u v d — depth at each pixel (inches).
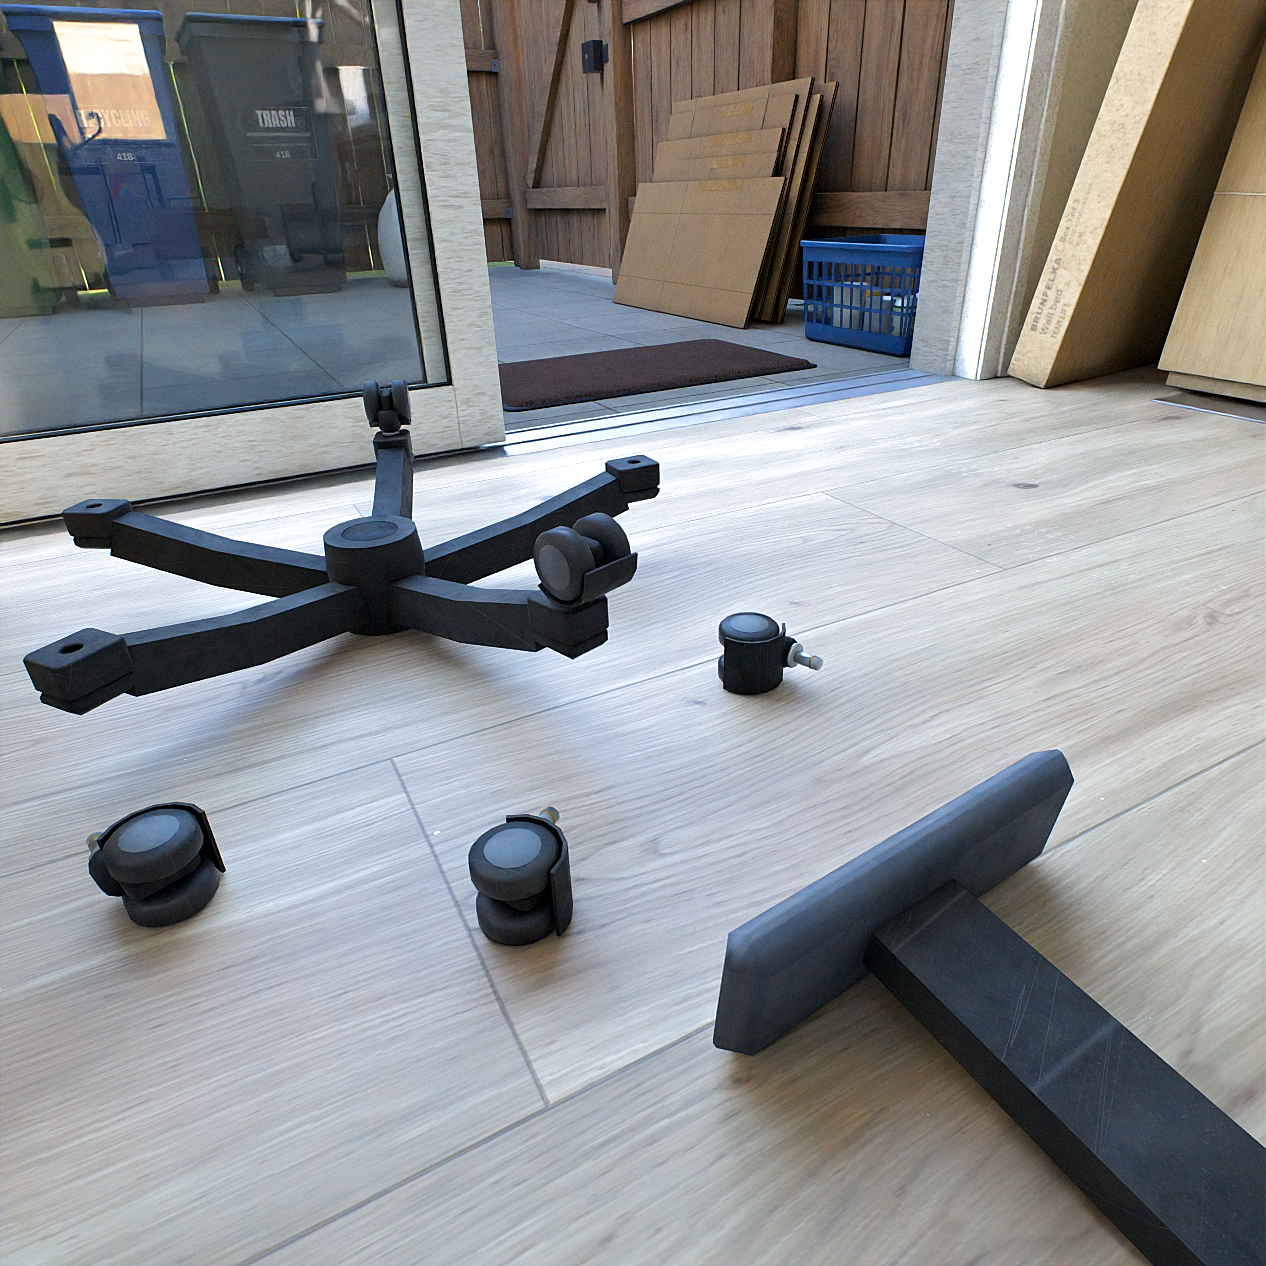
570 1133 14.41
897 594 32.71
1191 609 30.81
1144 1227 12.06
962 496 42.50
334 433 47.81
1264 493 41.49
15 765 24.49
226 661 25.25
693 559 36.42
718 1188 13.54
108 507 31.74
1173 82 51.39
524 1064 15.57
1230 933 17.72
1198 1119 12.95
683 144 106.35
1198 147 56.43
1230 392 57.48
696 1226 13.06
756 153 93.75
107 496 43.77
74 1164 14.21
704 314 99.84
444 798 22.52
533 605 23.41
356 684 27.95
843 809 21.61
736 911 18.69
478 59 164.18
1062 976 14.87
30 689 28.35
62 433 41.96
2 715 26.94
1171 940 17.61
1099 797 21.71
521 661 28.97
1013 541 37.07
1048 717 24.98
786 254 93.02
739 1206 13.29
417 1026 16.36
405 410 39.55
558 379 69.85
